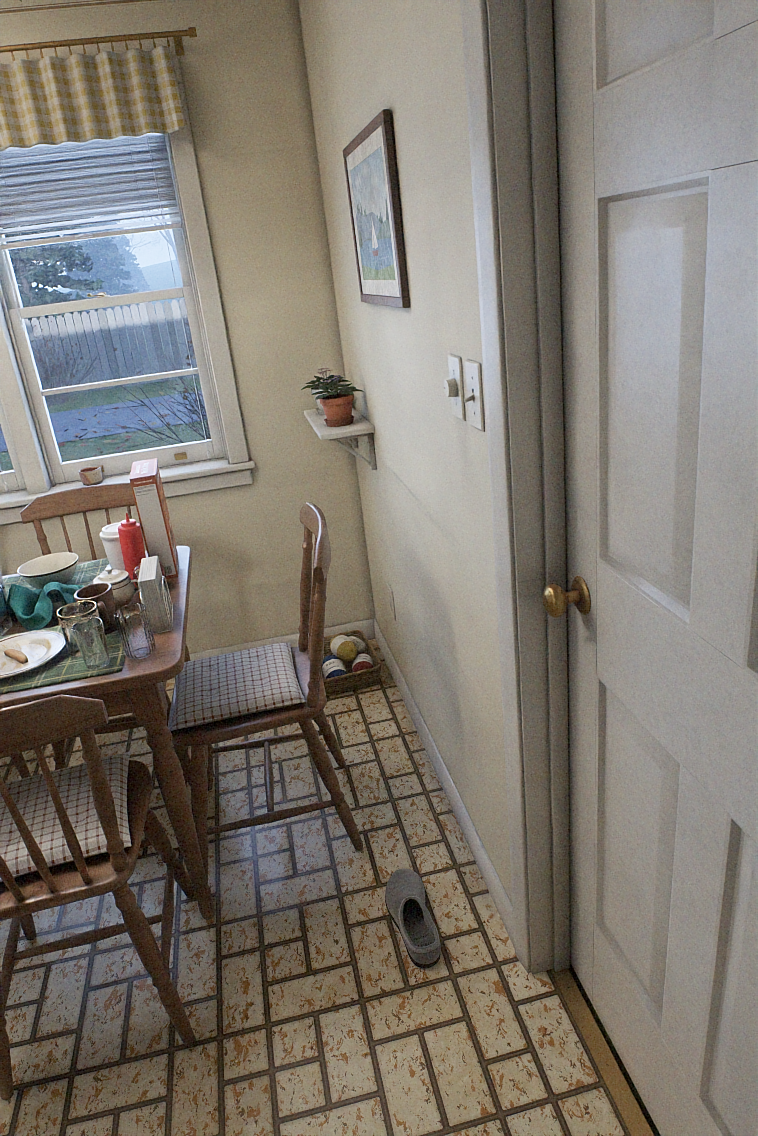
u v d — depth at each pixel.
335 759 2.302
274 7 2.247
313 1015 1.554
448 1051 1.450
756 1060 0.910
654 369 0.872
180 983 1.659
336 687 2.700
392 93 1.422
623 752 1.148
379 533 2.567
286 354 2.629
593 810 1.305
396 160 1.484
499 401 1.129
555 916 1.521
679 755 0.972
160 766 1.624
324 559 1.677
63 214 2.367
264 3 2.238
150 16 2.189
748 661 0.794
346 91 1.817
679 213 0.775
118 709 1.557
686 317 0.795
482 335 1.133
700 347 0.791
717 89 0.671
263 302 2.551
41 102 2.159
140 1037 1.544
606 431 1.032
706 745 0.902
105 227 2.406
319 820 2.114
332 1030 1.518
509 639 1.292
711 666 0.861
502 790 1.562
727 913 0.934
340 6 1.713
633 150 0.823
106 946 1.775
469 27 0.961
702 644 0.872
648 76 0.769
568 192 0.989
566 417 1.128
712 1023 1.016
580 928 1.483
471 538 1.452
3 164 2.281
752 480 0.731
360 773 2.291
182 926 1.810
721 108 0.672
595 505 1.085
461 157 1.120
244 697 1.842
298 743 2.471
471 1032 1.481
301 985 1.624
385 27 1.385
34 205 2.341
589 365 1.024
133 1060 1.497
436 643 1.958
